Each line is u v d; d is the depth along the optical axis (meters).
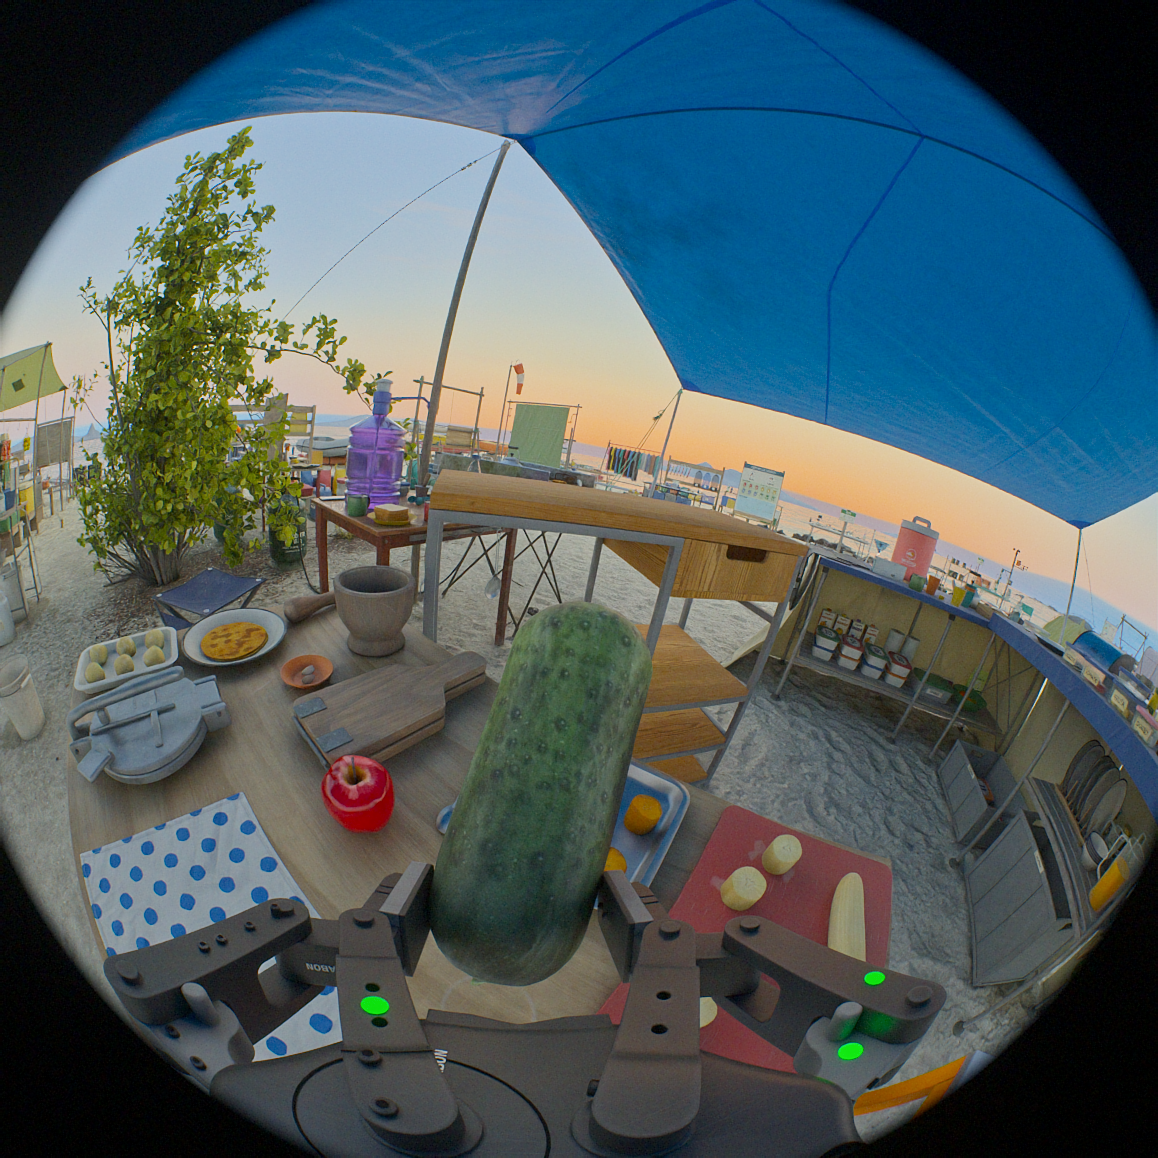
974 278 0.687
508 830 0.089
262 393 1.491
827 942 0.211
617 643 0.125
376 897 0.071
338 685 0.448
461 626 2.245
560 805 0.095
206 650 0.444
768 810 1.215
